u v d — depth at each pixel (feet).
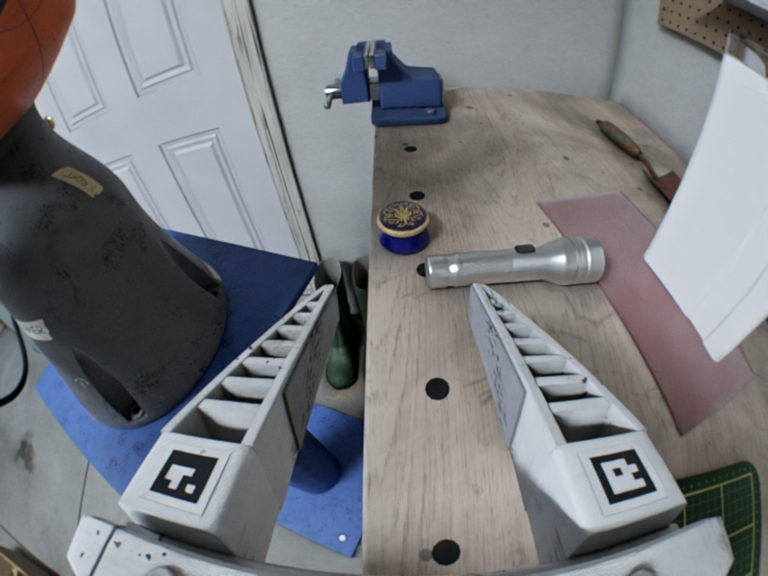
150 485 0.170
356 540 2.865
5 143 0.461
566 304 0.935
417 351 0.894
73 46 1.762
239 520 0.176
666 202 1.210
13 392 0.507
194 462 0.193
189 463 0.192
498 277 0.937
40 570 2.005
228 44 2.185
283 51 2.025
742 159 0.479
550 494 0.192
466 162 1.440
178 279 0.963
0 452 3.244
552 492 0.189
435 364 0.866
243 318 1.150
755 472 0.470
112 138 2.714
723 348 0.675
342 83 1.653
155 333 0.862
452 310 0.963
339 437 3.575
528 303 0.952
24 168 0.522
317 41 1.983
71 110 2.313
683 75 1.221
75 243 0.605
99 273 0.686
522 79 2.155
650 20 1.282
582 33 1.753
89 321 0.691
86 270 0.649
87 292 0.666
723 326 0.670
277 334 0.380
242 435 0.260
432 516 0.637
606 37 1.725
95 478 3.244
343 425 3.659
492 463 0.695
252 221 3.828
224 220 3.770
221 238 3.998
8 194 0.482
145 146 2.871
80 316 0.668
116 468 0.813
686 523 0.478
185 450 0.203
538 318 0.917
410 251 1.090
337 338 3.978
